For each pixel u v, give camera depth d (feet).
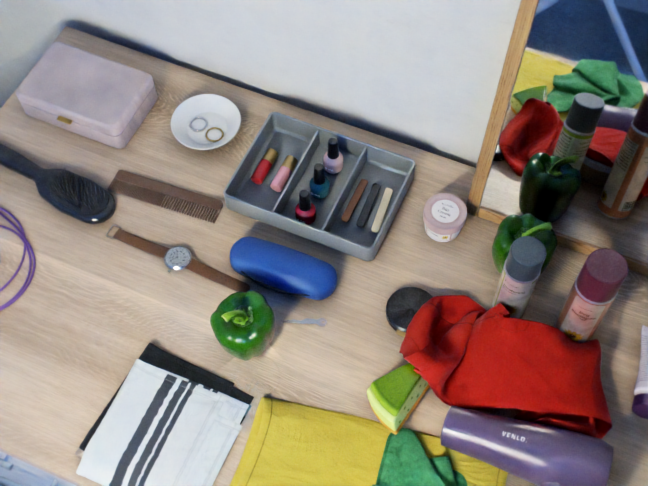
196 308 4.153
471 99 4.181
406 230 4.332
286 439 3.821
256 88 4.837
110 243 4.333
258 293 3.861
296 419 3.865
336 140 4.319
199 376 3.973
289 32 4.336
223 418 3.862
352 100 4.566
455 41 3.915
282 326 4.099
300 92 4.698
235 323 3.821
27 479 5.282
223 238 4.333
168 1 4.541
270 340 3.936
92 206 4.352
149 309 4.156
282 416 3.851
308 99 4.719
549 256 3.950
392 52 4.143
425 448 3.802
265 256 4.128
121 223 4.387
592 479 3.484
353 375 3.975
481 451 3.641
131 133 4.600
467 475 3.742
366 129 4.721
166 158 4.569
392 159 4.430
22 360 4.048
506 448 3.595
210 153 4.579
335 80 4.491
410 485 3.699
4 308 4.168
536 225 4.011
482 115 4.241
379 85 4.377
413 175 4.427
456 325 4.019
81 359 4.043
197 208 4.414
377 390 3.796
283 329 4.091
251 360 4.021
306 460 3.787
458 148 4.525
